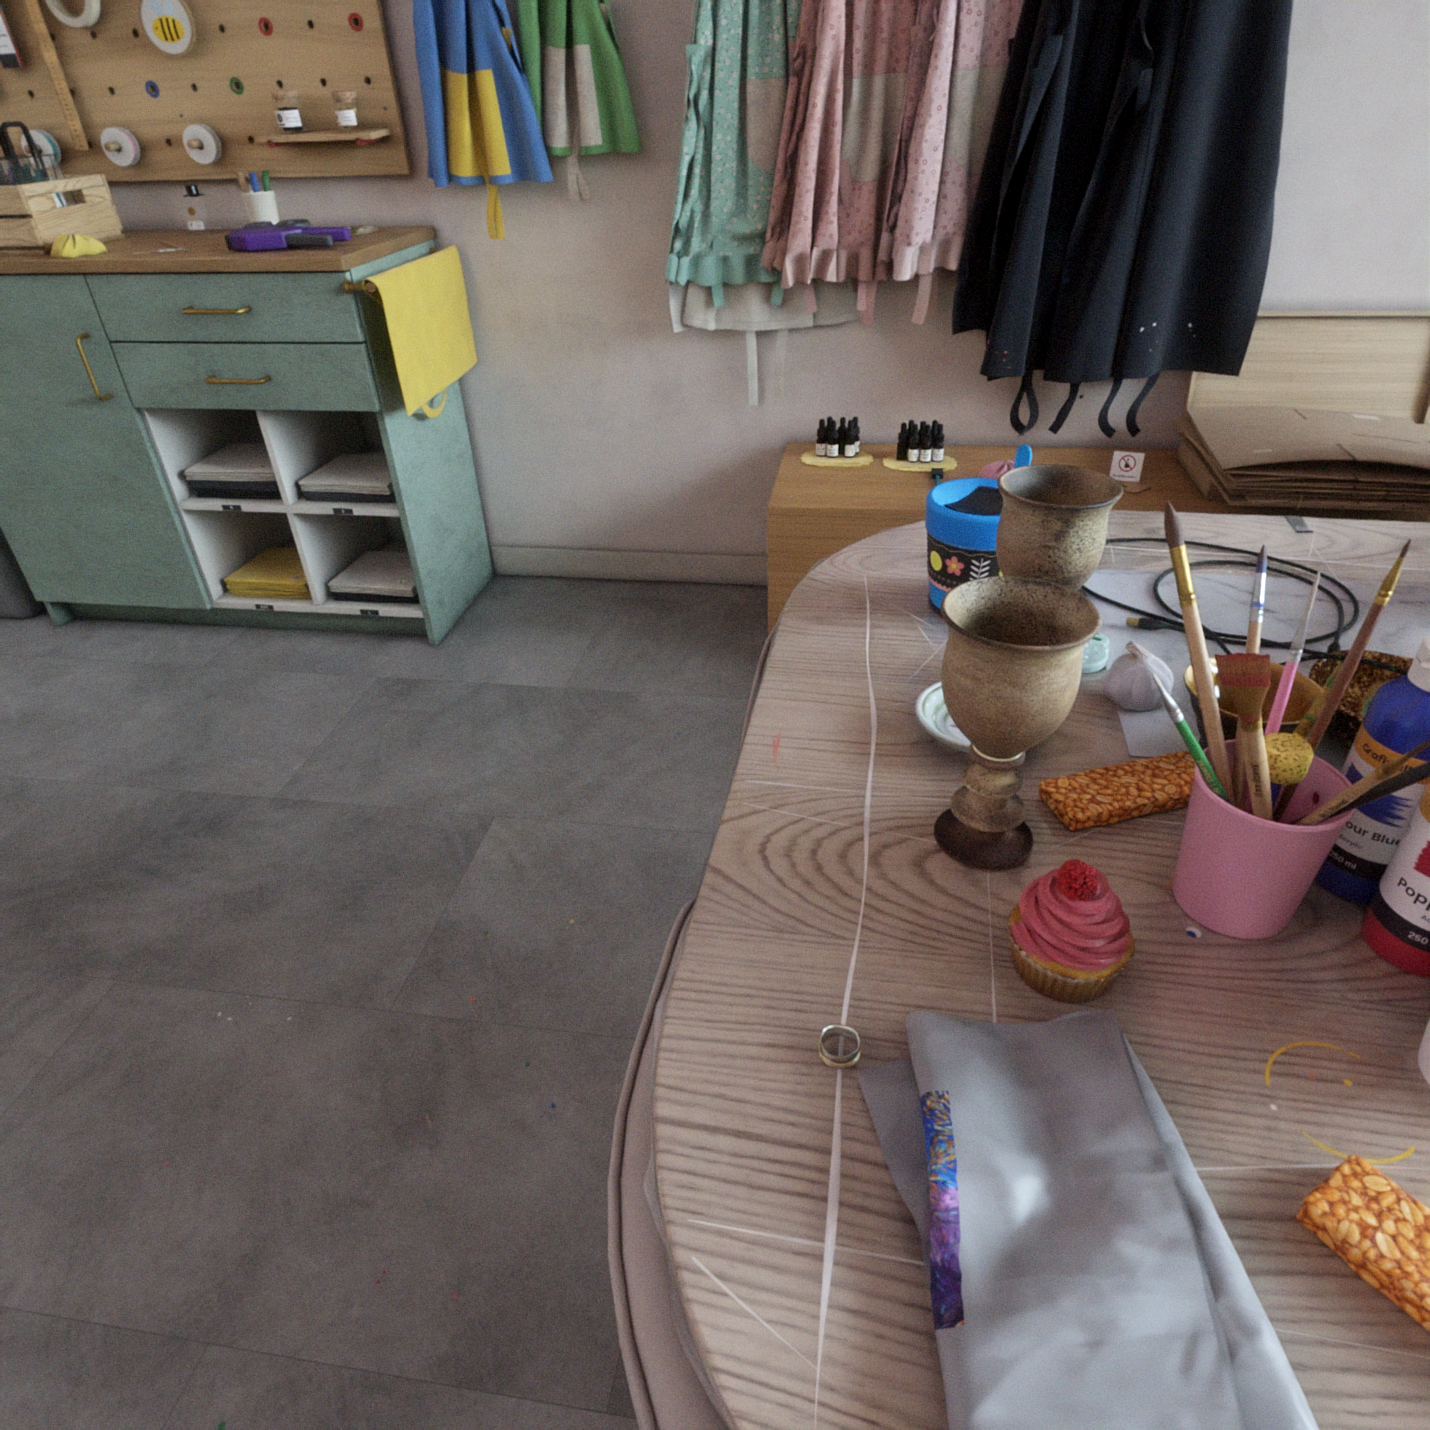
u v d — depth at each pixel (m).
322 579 2.394
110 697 2.244
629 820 1.812
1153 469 2.142
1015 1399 0.346
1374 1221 0.398
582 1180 1.222
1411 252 1.972
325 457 2.373
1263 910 0.530
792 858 0.616
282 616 2.488
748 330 2.204
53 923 1.634
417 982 1.501
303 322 1.966
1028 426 2.215
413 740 2.057
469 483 2.533
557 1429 0.997
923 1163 0.439
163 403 2.120
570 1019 1.432
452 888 1.674
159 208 2.322
